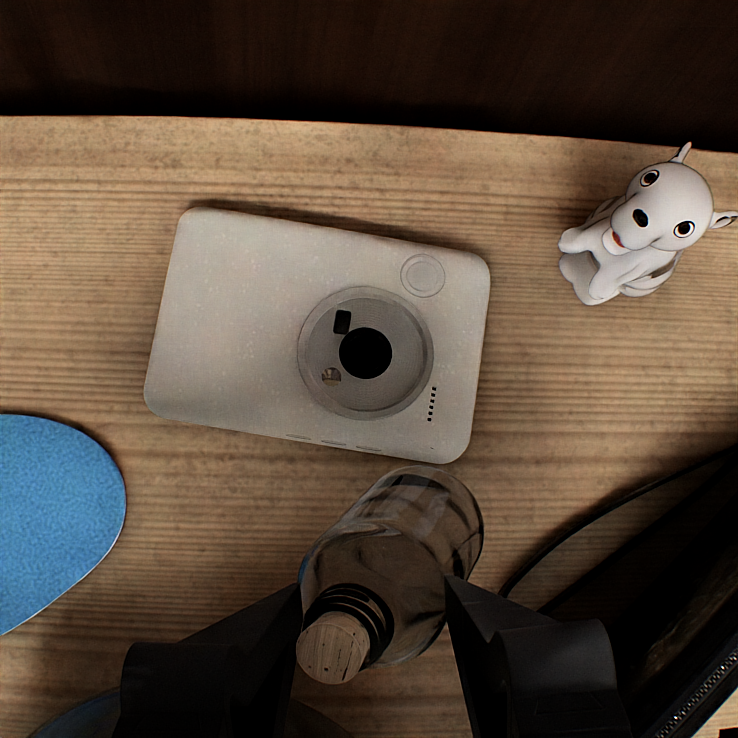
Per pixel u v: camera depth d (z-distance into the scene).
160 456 0.410
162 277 0.425
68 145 0.432
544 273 0.440
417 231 0.439
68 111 0.538
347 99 0.527
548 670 0.182
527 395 0.429
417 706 0.400
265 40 0.467
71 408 0.411
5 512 0.394
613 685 0.182
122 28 0.453
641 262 0.394
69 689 0.388
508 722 0.186
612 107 0.527
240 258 0.392
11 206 0.425
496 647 0.193
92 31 0.455
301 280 0.392
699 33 0.446
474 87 0.511
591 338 0.436
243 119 0.444
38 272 0.420
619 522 0.422
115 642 0.394
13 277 0.419
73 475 0.399
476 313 0.400
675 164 0.367
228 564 0.404
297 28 0.456
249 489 0.411
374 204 0.439
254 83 0.510
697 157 0.459
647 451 0.429
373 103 0.532
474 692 0.226
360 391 0.383
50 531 0.394
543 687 0.182
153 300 0.422
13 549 0.391
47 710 0.386
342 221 0.437
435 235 0.439
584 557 0.418
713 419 0.434
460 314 0.397
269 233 0.396
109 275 0.423
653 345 0.438
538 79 0.500
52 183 0.428
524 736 0.171
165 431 0.412
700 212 0.362
